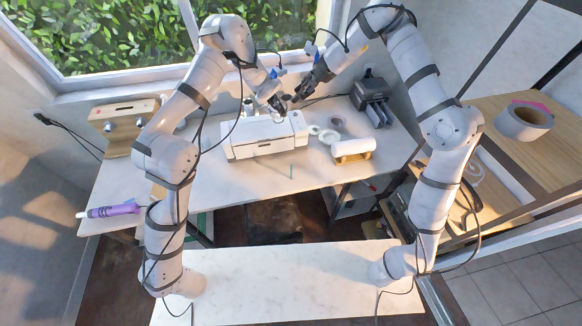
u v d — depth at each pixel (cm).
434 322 128.3
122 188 96.5
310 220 166.0
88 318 130.0
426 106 44.1
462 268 145.6
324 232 160.5
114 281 141.8
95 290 138.7
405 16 48.9
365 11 48.5
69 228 137.8
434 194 50.3
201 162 105.0
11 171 112.3
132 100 108.9
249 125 100.7
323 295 84.0
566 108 66.2
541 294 136.5
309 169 102.3
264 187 96.5
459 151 47.8
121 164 104.4
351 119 122.7
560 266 146.1
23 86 92.8
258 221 118.0
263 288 85.5
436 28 104.0
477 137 44.3
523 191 81.6
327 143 112.0
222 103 122.5
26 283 109.3
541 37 68.7
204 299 83.4
